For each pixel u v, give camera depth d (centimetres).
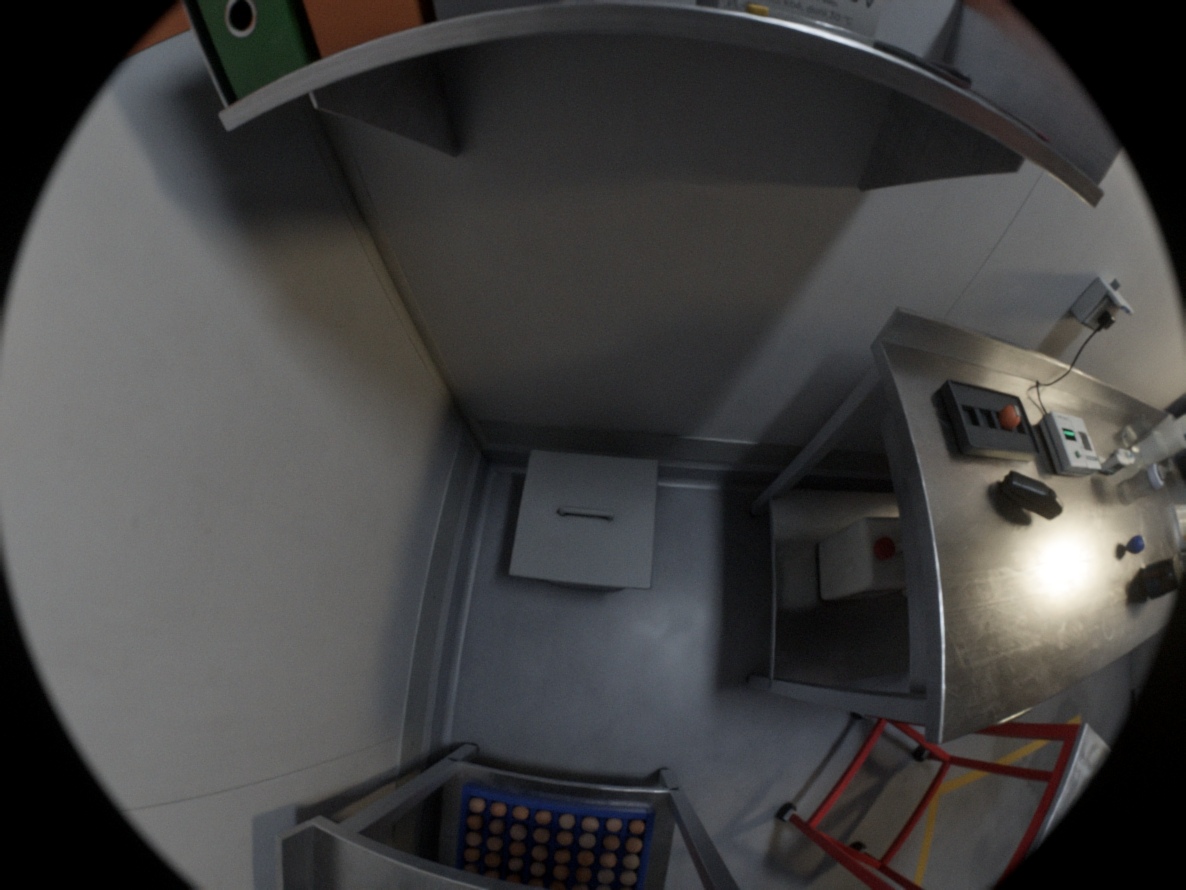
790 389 89.4
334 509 60.2
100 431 18.3
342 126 40.4
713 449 119.2
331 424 58.6
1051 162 10.9
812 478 131.6
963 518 42.6
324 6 10.8
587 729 103.5
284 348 45.3
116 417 20.2
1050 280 40.4
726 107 37.8
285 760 37.5
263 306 39.7
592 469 98.5
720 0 15.4
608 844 64.9
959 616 36.0
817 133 37.6
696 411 103.2
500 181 51.7
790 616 98.2
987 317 54.6
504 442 130.2
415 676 86.6
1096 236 27.5
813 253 55.6
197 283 28.2
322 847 29.3
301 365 49.6
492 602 124.3
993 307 51.9
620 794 76.5
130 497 22.0
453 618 115.5
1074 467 40.2
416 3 12.4
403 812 50.3
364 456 69.3
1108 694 63.2
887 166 34.4
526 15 13.3
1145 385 45.2
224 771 25.5
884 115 31.7
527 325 81.2
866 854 61.9
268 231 37.1
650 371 90.8
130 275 19.2
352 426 64.8
